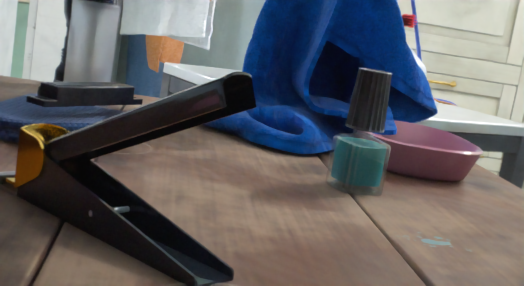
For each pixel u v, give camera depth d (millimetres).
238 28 2720
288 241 335
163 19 2069
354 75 747
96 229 298
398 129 631
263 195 410
